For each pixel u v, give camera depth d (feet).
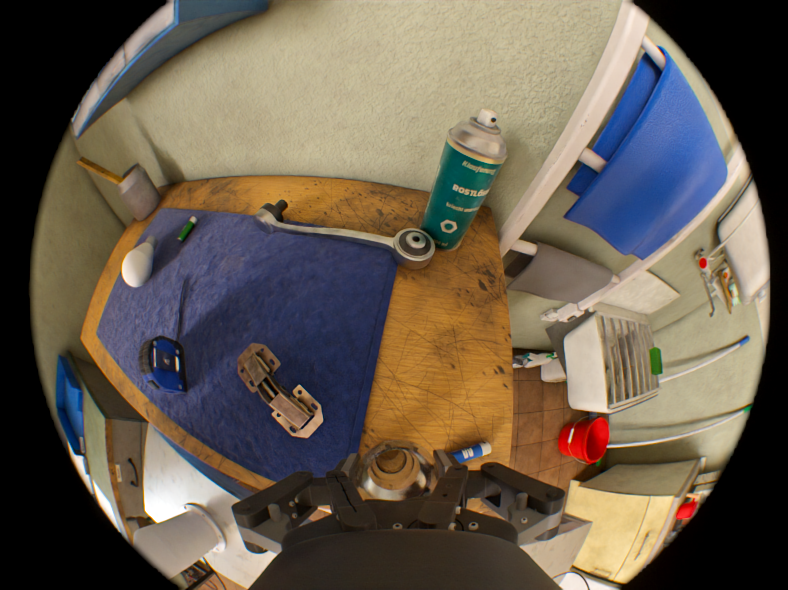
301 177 1.105
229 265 0.773
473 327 0.810
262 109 0.722
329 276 0.815
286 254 0.835
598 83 0.293
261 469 0.458
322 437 0.554
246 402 0.555
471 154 0.544
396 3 0.313
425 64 0.562
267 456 0.486
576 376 1.867
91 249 0.812
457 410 0.659
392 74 0.615
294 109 0.752
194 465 0.663
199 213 0.888
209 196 0.975
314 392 0.617
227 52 0.370
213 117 0.684
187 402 0.490
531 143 0.784
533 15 0.237
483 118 0.491
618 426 2.873
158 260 0.714
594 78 0.298
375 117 0.809
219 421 0.498
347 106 0.759
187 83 0.418
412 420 0.629
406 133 0.874
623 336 1.653
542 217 1.171
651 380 1.583
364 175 1.121
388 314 0.791
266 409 0.560
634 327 1.754
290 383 0.616
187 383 0.522
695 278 1.017
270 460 0.481
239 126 0.783
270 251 0.831
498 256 1.003
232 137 0.836
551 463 2.816
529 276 1.310
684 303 1.516
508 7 0.244
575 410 3.378
